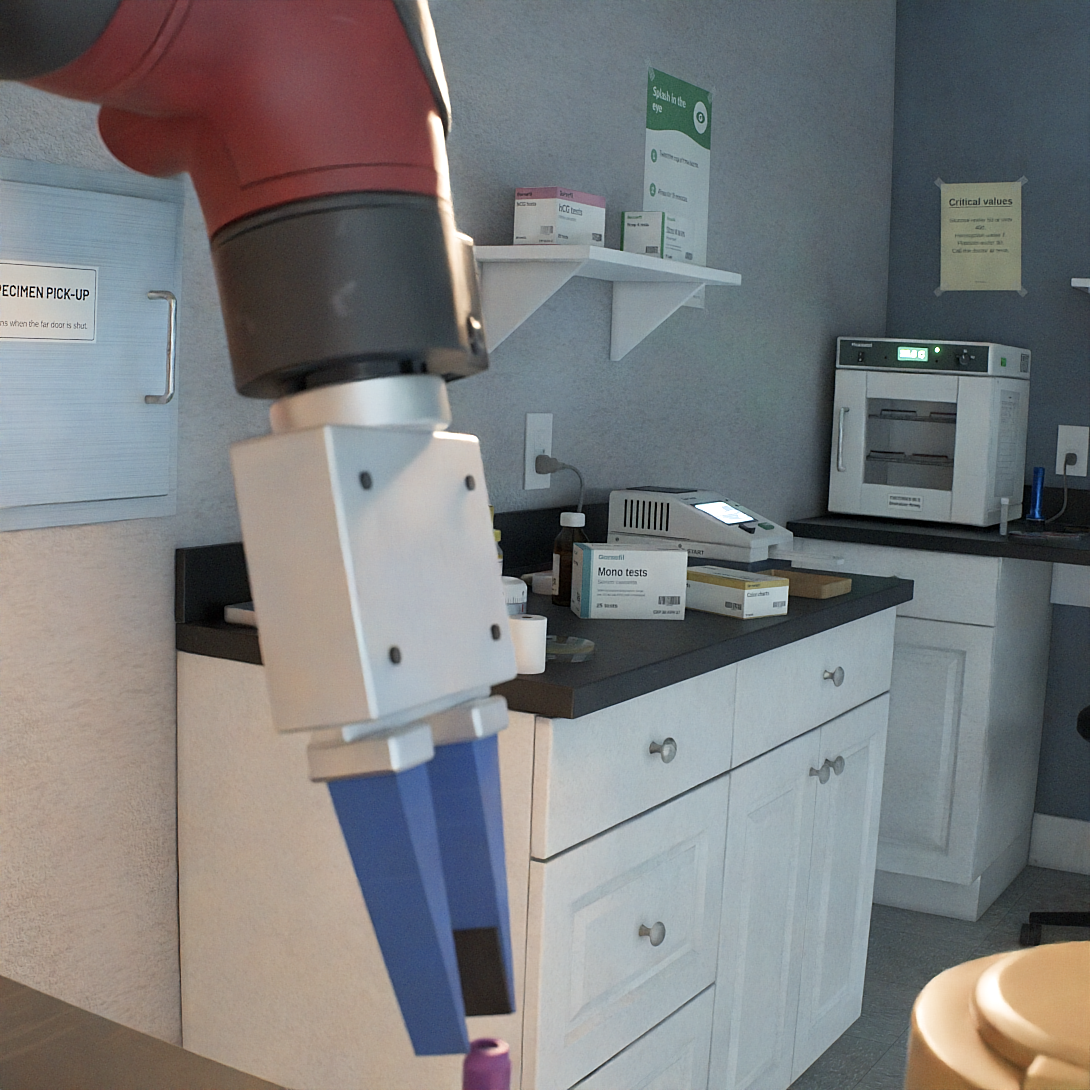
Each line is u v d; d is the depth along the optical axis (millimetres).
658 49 2781
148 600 1810
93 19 401
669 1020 1926
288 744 1774
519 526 2485
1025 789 3778
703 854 1969
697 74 2928
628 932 1796
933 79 3879
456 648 516
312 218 477
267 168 478
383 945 486
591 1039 1740
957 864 3388
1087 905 3587
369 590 461
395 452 496
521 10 2374
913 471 3853
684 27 2863
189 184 1796
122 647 1780
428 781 491
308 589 457
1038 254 3783
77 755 1731
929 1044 342
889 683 2567
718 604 2082
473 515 551
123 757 1795
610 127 2654
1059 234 3749
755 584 2056
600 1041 1761
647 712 1778
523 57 2393
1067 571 3766
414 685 480
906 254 3964
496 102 2341
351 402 487
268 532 461
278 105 472
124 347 1710
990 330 3867
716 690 1942
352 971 1755
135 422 1737
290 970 1805
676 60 2847
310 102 474
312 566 456
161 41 428
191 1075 644
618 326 2710
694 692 1885
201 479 1870
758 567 2457
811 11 3404
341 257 478
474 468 560
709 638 1893
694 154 2944
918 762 3420
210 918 1867
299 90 472
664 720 1820
